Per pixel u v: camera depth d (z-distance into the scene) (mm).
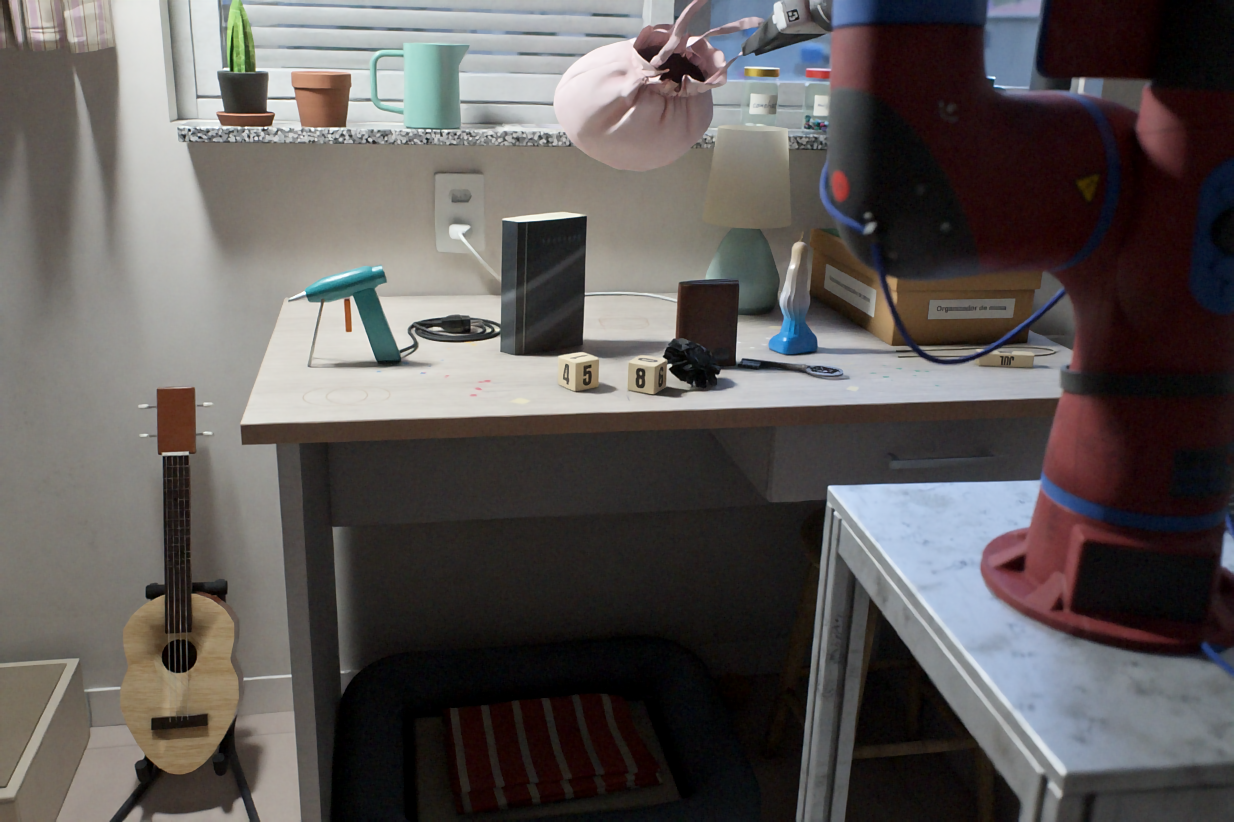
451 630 2013
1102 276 859
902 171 784
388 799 1596
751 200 1681
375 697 1794
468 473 1852
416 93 1674
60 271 1703
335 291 1398
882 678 2158
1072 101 837
